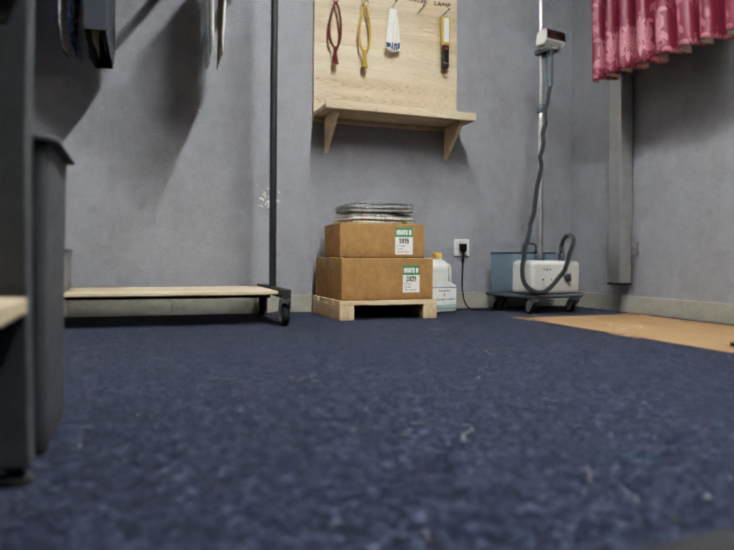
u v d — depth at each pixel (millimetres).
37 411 781
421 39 3018
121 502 641
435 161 3081
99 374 1332
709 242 2525
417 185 3051
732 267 2422
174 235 2676
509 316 2722
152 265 2648
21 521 586
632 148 2930
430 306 2616
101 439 861
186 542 553
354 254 2560
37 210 772
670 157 2714
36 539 549
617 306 3014
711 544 539
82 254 2553
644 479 717
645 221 2857
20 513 605
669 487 690
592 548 545
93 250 2567
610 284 2954
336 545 553
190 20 2672
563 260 2952
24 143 669
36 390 779
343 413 1026
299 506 640
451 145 3008
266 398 1129
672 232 2708
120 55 2581
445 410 1050
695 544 540
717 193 2486
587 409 1056
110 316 2587
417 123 2981
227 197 2747
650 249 2829
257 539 562
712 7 2201
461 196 3134
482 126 3164
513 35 3213
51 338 832
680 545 539
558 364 1504
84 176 2548
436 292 2873
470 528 589
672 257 2709
